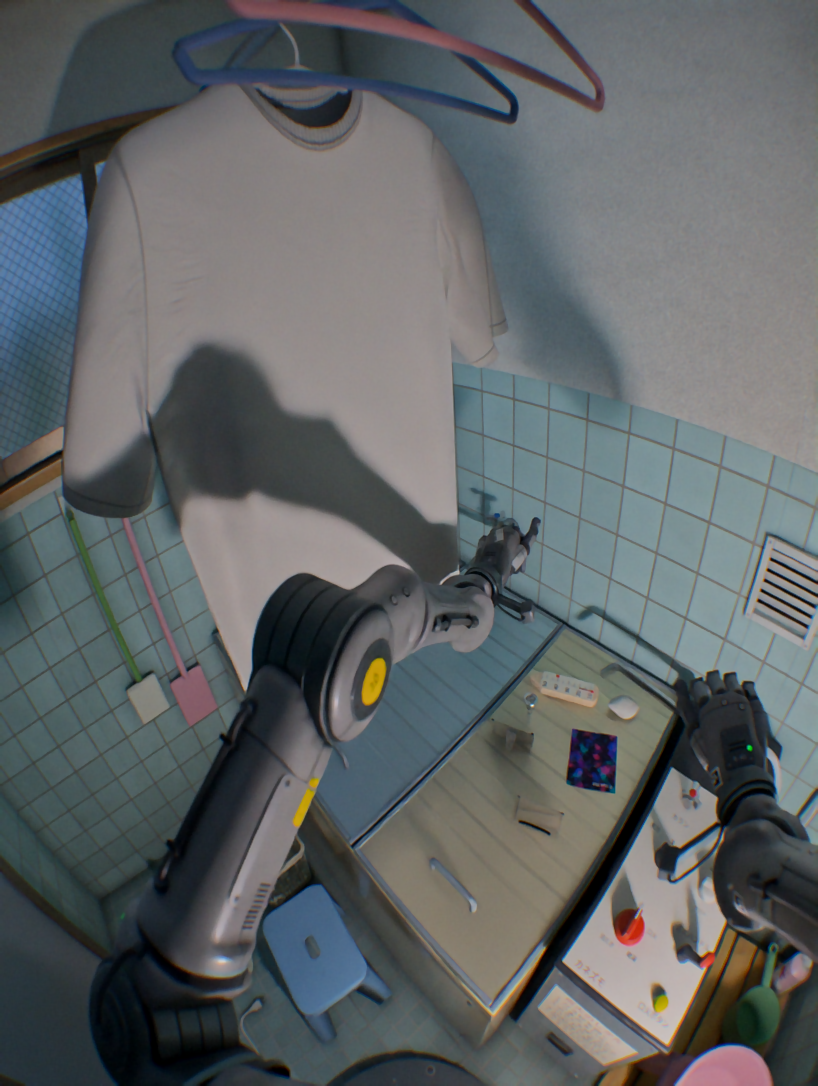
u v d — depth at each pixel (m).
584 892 0.648
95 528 0.937
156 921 0.210
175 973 0.200
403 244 0.516
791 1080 0.364
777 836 0.223
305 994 0.818
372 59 0.882
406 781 0.840
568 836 0.699
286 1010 0.945
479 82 0.722
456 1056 0.825
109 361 0.337
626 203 0.629
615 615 0.984
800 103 0.310
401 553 0.681
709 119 0.445
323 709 0.280
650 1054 0.404
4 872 0.601
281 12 0.154
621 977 0.475
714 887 0.264
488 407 1.082
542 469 1.019
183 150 0.320
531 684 0.983
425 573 0.723
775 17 0.260
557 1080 0.721
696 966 0.445
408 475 0.642
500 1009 0.541
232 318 0.406
